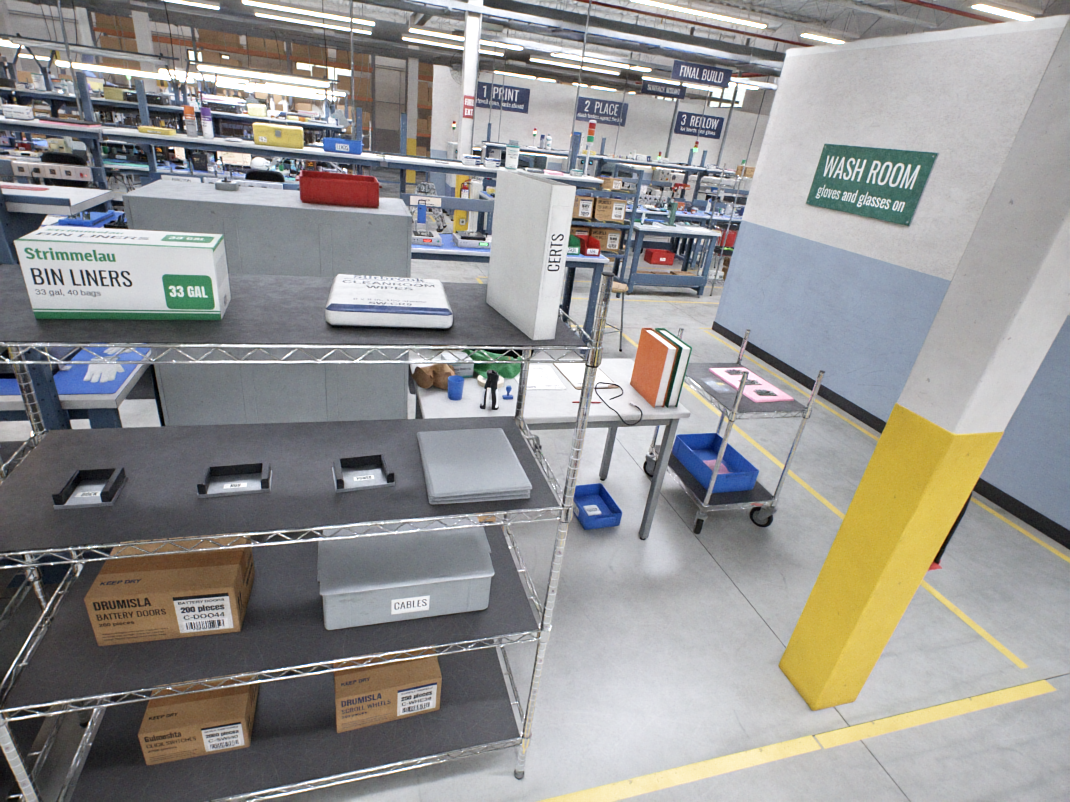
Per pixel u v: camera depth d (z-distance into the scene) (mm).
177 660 1292
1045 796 1918
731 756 1917
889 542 1789
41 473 1210
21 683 1203
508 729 1704
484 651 1945
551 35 9506
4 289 1055
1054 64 1347
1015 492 3536
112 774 1472
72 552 1495
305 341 995
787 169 5310
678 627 2406
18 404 1723
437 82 10893
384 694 1623
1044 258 1378
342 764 1559
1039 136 1380
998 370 1518
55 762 1666
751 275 5819
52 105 7049
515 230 1157
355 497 1259
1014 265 1437
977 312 1525
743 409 2704
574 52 10624
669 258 9575
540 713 1980
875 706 2163
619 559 2752
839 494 3532
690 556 2833
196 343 938
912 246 4148
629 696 2081
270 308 1128
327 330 1055
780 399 2842
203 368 2076
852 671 2050
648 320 6506
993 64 3603
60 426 1748
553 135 11910
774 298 5510
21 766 1230
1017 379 1557
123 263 952
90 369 1943
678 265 9718
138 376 1988
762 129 13107
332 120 7599
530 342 1122
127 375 1941
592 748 1888
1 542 1024
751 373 3129
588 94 11734
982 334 1514
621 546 2842
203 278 999
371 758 1582
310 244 1985
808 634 2119
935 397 1640
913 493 1709
